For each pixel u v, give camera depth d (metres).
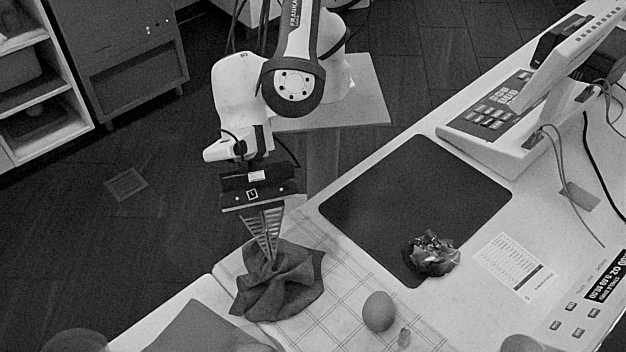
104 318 1.886
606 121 1.263
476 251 1.043
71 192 2.284
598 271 0.955
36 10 1.981
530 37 3.104
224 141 0.866
